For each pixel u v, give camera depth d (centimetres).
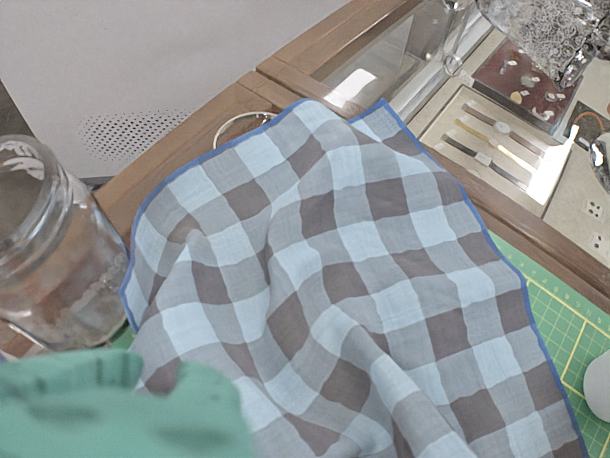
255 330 24.9
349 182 28.2
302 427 19.4
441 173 30.2
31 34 78.7
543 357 24.5
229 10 81.9
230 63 94.1
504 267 26.9
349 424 22.2
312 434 19.3
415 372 23.9
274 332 23.5
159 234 27.7
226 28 85.7
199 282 24.3
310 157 28.8
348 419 22.5
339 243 27.7
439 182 29.5
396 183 28.8
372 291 26.3
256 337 24.7
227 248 27.4
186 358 20.4
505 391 23.5
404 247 28.0
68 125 104.4
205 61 92.8
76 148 112.6
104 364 8.5
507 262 27.2
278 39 89.6
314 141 28.8
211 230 28.1
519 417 22.7
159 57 90.2
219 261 26.6
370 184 28.7
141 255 25.2
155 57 90.0
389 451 21.4
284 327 23.3
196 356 20.6
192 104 104.0
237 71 96.4
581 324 25.9
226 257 27.0
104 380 8.5
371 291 26.3
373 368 21.6
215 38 87.6
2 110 156.4
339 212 28.2
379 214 28.8
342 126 28.6
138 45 86.5
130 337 24.4
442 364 24.2
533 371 24.1
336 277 26.6
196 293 23.5
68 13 76.4
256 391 19.9
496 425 22.1
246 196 29.4
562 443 21.9
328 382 23.6
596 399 21.9
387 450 21.5
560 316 26.1
